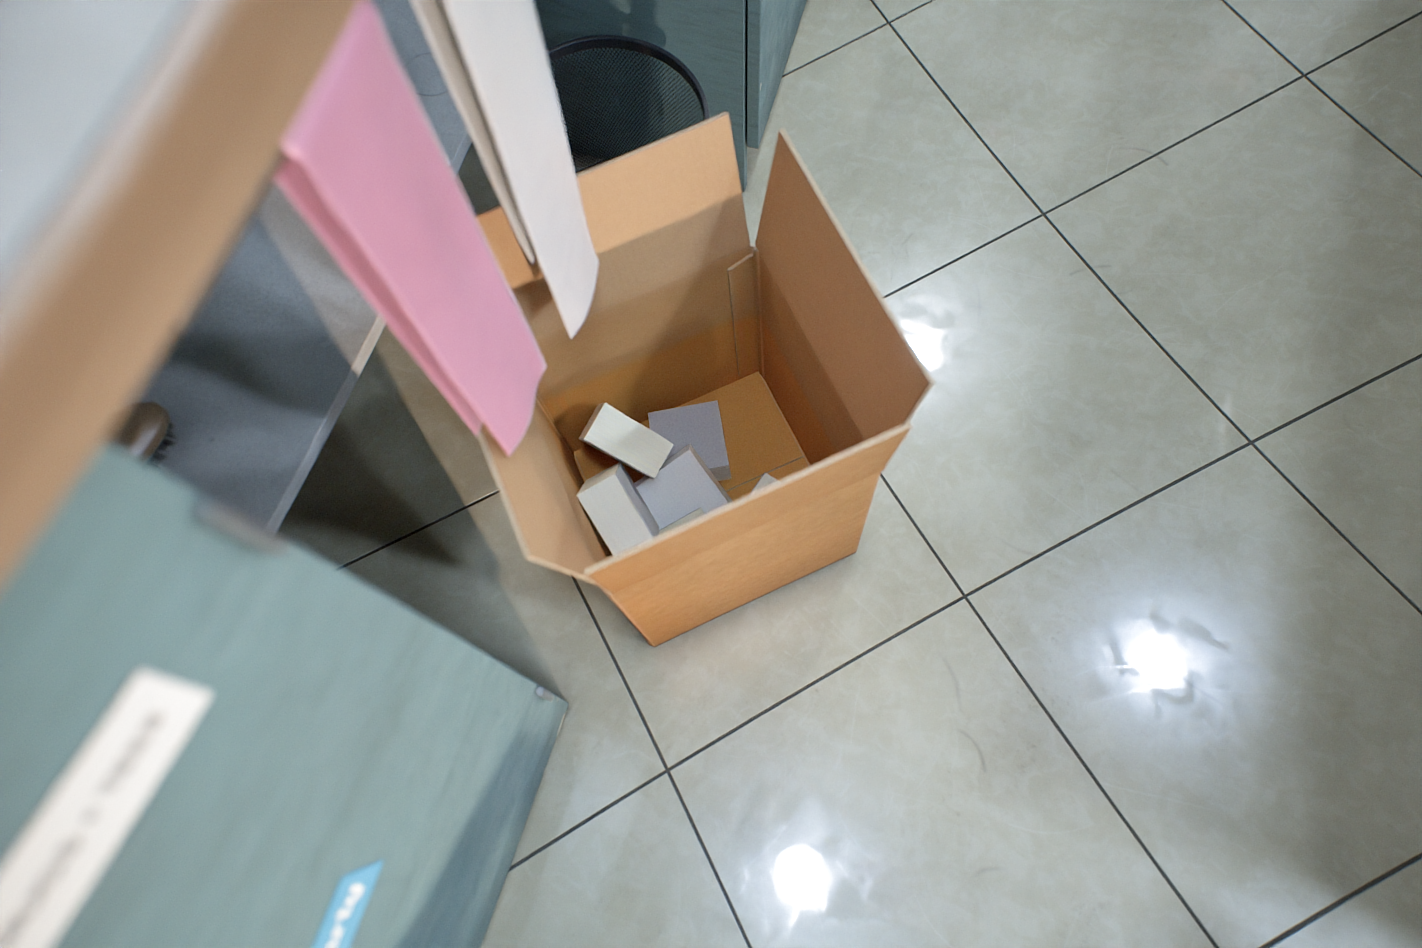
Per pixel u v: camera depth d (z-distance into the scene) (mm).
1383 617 1109
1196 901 998
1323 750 1054
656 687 1085
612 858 1016
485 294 613
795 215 832
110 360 264
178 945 413
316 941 540
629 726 1069
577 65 1123
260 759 426
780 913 993
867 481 855
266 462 905
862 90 1437
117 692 331
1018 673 1087
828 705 1074
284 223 1014
